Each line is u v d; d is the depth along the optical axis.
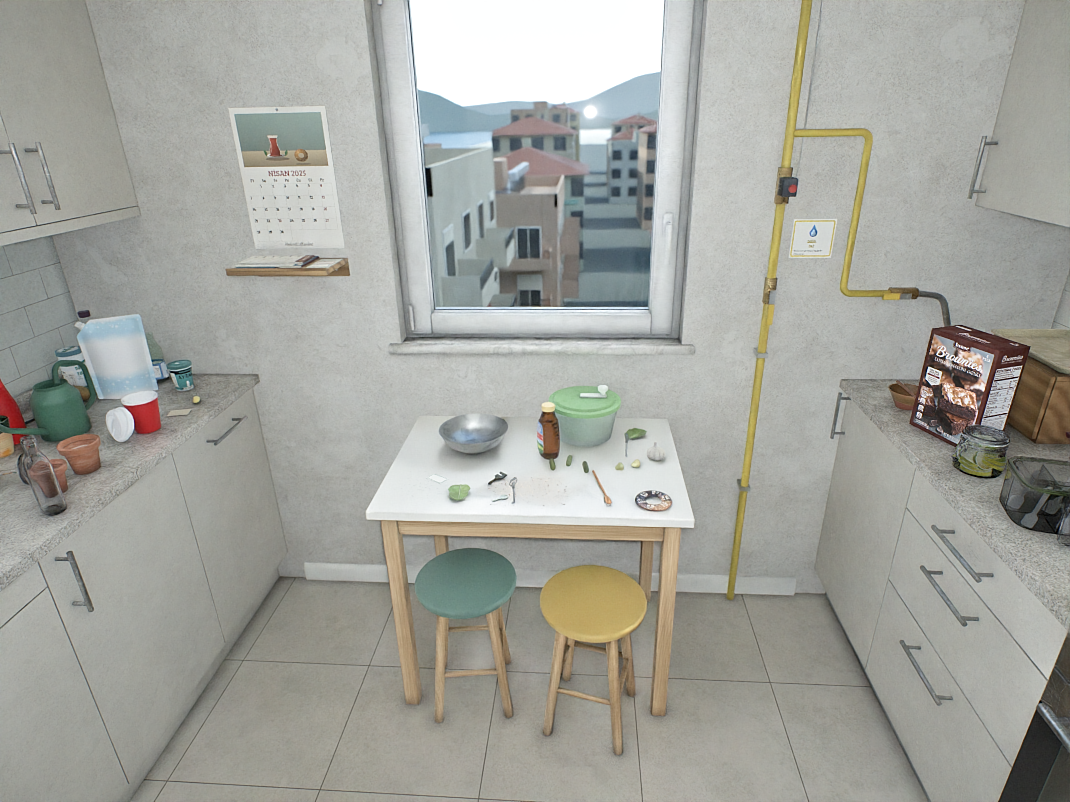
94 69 1.889
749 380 2.178
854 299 2.043
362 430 2.364
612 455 2.007
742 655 2.233
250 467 2.310
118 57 1.911
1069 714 1.159
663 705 1.994
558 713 2.031
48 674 1.443
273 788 1.821
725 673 2.163
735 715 2.011
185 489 1.934
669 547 1.755
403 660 1.996
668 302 2.137
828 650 2.246
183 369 2.134
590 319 2.180
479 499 1.790
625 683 2.133
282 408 2.351
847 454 2.160
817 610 2.427
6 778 1.340
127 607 1.692
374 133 1.945
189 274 2.168
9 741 1.347
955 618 1.526
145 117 1.974
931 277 1.998
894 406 1.940
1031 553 1.289
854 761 1.861
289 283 2.156
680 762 1.869
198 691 2.113
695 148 1.917
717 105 1.848
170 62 1.906
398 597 1.895
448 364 2.233
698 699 2.069
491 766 1.869
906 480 1.765
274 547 2.497
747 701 2.058
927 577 1.570
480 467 1.954
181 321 2.240
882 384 2.097
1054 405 1.661
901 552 1.788
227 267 2.149
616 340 2.185
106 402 2.089
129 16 1.864
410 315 2.206
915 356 2.103
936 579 1.610
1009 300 2.009
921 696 1.674
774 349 2.128
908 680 1.742
